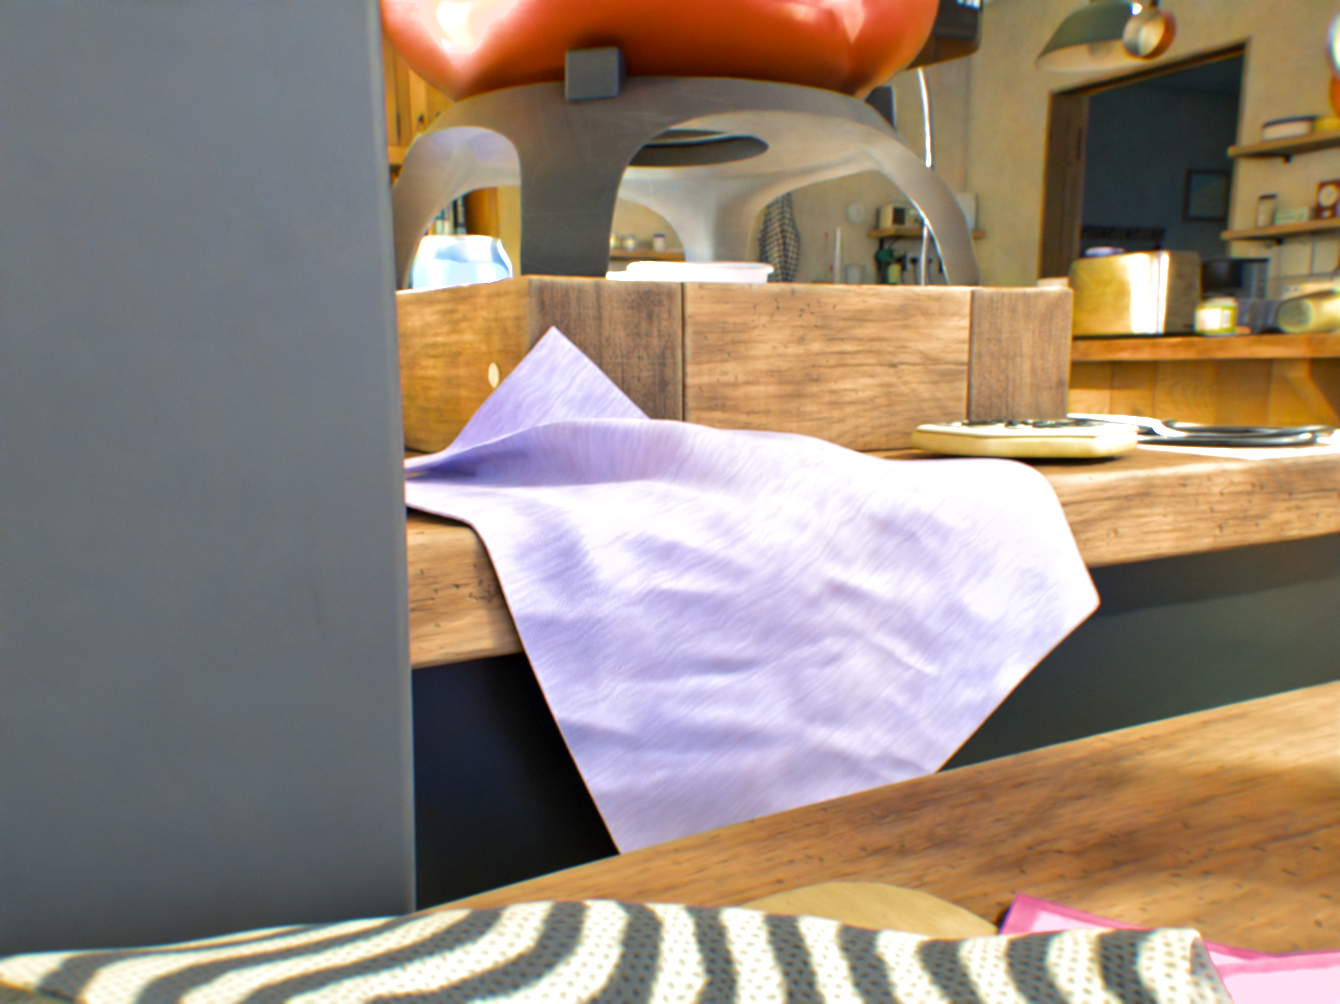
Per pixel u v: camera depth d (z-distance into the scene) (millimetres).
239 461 208
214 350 204
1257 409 2591
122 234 196
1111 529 441
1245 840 260
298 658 217
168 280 200
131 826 206
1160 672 493
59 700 198
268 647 214
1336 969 203
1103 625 472
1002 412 576
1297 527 500
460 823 333
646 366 467
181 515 204
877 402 533
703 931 176
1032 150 5991
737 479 363
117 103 194
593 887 234
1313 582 542
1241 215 5115
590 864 245
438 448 526
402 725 229
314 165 210
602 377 454
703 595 340
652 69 530
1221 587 508
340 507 218
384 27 591
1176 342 2400
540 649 317
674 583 335
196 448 204
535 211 485
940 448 481
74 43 190
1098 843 257
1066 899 231
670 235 5453
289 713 217
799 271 5867
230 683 211
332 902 226
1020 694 451
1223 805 279
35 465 193
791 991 165
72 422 195
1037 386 586
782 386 504
